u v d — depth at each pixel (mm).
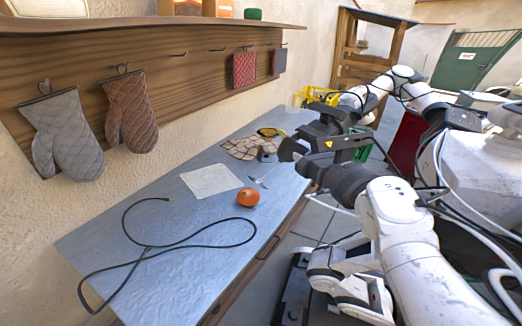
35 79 402
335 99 1917
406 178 2022
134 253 552
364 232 318
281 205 756
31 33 283
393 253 204
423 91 600
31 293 554
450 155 381
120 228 635
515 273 168
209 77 911
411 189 259
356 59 3447
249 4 967
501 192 278
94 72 516
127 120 606
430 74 5813
